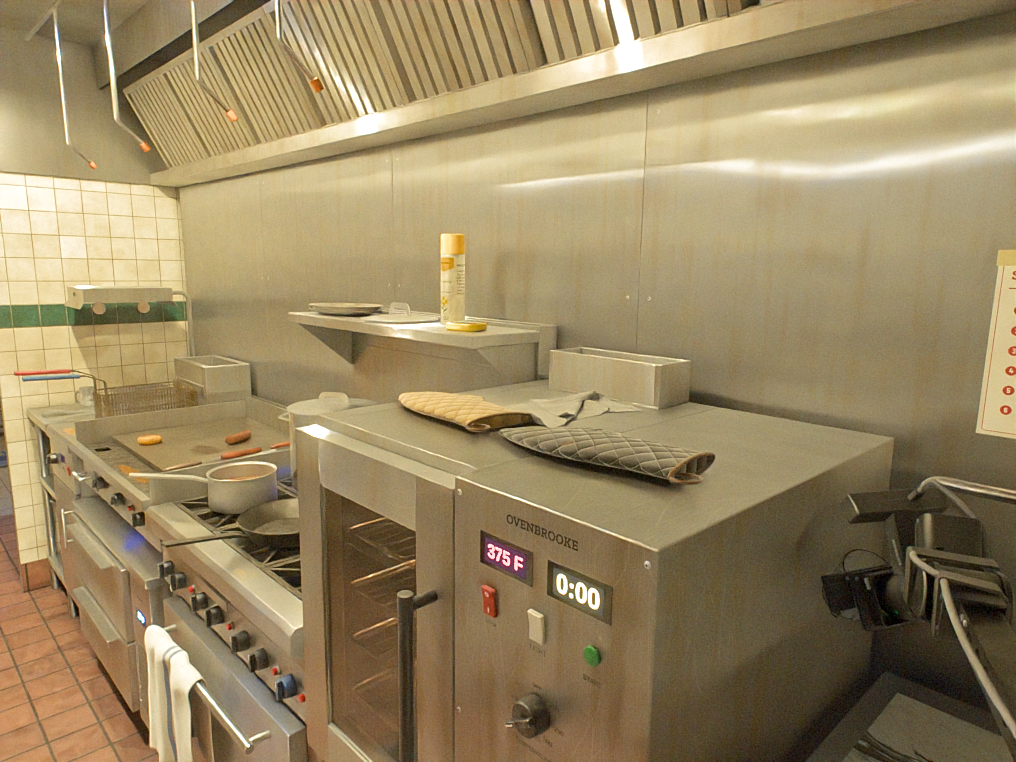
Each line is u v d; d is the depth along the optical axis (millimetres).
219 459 2418
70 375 2719
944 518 769
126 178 3409
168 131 3091
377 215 2288
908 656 1223
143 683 2206
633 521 756
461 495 905
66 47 3176
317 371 2713
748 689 875
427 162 2063
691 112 1414
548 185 1720
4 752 2282
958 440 1130
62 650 2870
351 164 2369
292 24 2049
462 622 934
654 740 724
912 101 1126
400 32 1774
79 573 2649
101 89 3281
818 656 1037
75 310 3348
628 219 1555
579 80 1440
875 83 1163
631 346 1587
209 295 3452
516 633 853
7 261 3141
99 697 2565
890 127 1153
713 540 757
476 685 926
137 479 2254
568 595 778
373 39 1849
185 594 1905
